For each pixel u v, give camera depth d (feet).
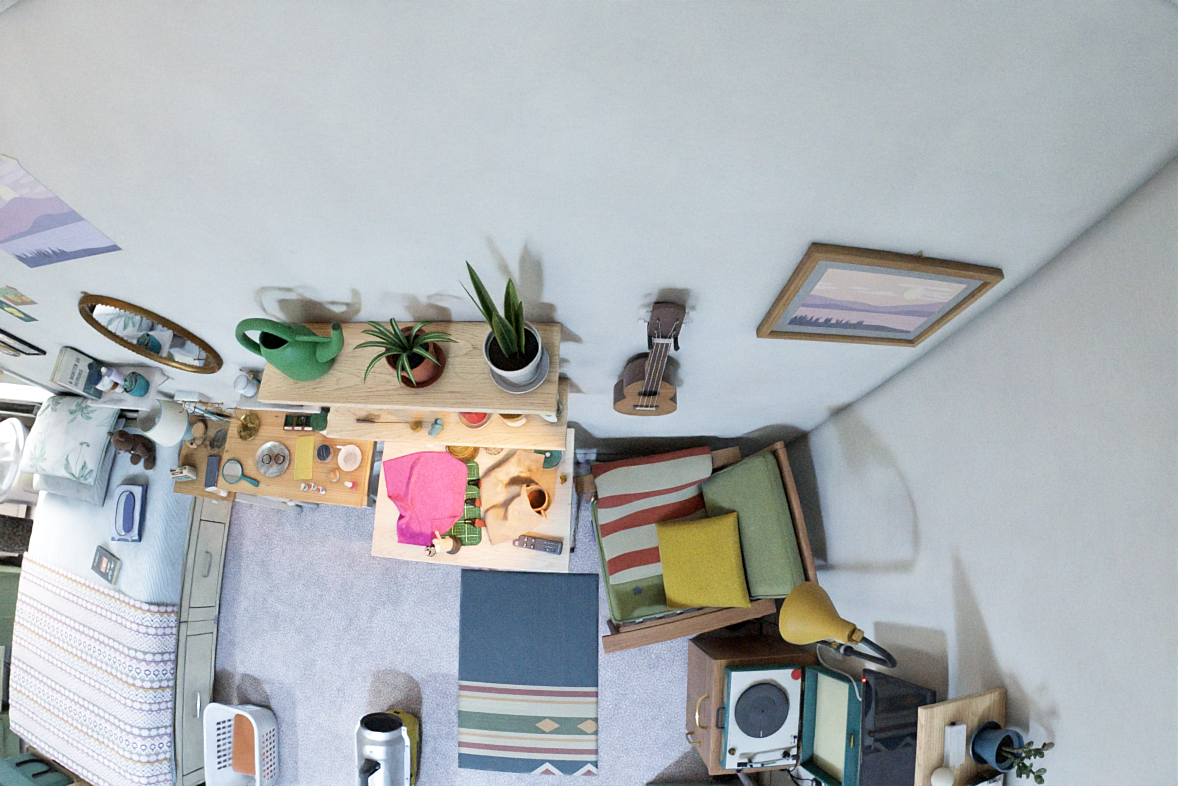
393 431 4.201
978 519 2.756
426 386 3.143
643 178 2.006
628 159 1.902
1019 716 2.009
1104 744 1.378
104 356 4.109
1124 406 1.650
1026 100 1.279
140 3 0.986
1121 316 1.662
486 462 5.462
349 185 2.020
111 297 2.872
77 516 5.538
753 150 1.796
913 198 1.919
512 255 2.598
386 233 2.388
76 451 5.093
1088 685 1.592
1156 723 1.142
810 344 3.502
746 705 4.452
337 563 7.239
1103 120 1.227
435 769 6.123
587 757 6.225
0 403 6.190
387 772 5.216
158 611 5.217
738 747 4.339
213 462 5.862
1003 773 1.910
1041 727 1.818
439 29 1.316
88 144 1.487
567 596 7.102
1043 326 2.233
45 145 1.411
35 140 1.364
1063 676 1.775
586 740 6.321
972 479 2.865
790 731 4.372
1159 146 1.219
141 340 3.616
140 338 3.571
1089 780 1.383
